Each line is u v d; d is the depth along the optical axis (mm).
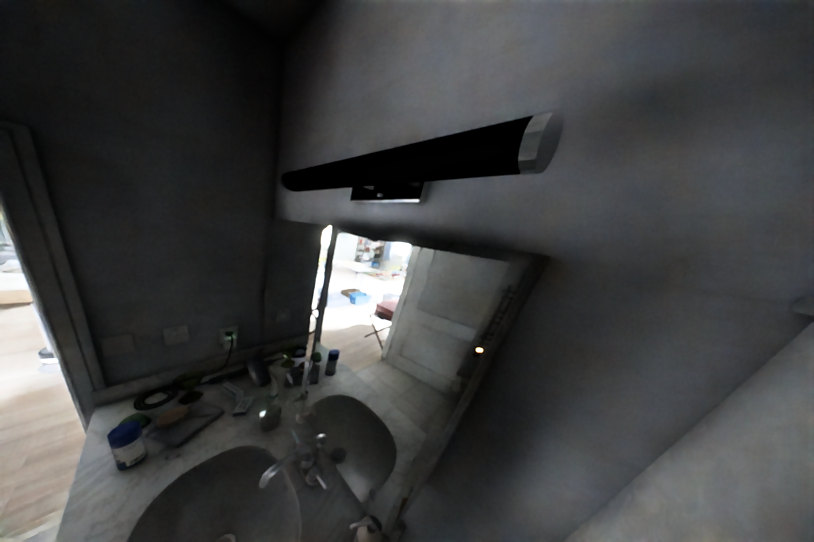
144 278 719
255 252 927
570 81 246
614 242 233
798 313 168
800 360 158
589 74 235
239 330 1024
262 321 1088
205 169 711
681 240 203
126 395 805
